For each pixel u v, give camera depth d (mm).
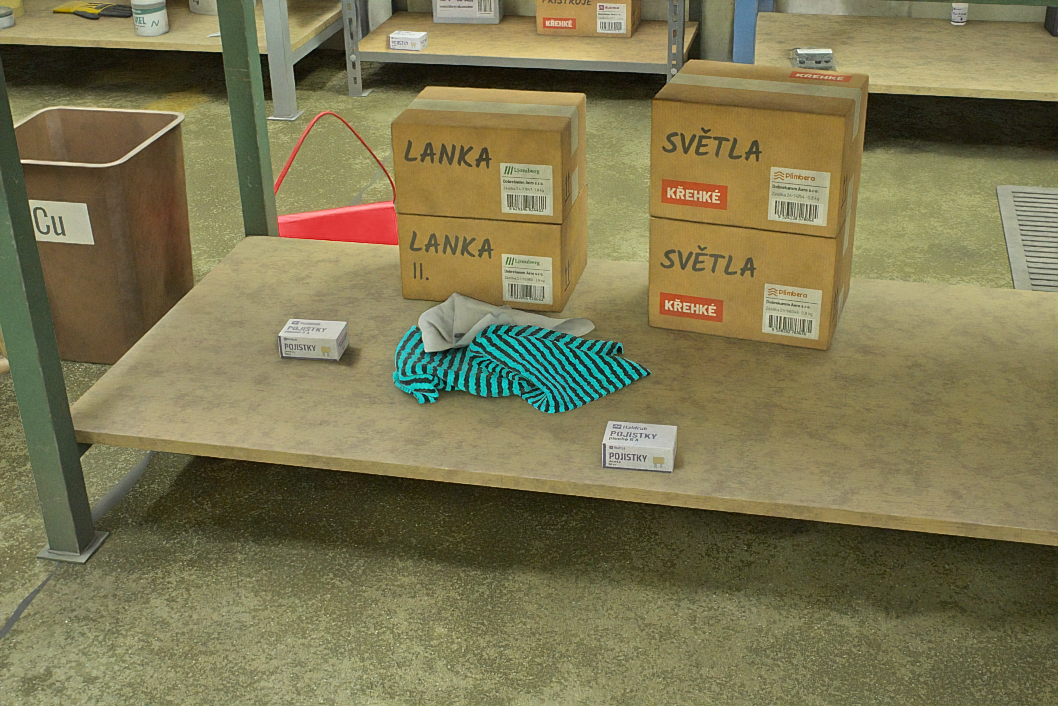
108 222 2187
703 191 1909
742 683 1602
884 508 1608
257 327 2059
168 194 2326
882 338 1984
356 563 1823
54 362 1742
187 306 2128
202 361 1967
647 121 3398
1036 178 3005
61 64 3967
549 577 1788
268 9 3349
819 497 1631
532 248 2040
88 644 1688
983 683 1592
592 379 1868
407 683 1614
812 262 1901
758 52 3299
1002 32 3415
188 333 2046
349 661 1651
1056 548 1818
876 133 3285
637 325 2037
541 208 2010
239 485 1995
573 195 2075
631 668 1629
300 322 1990
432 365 1854
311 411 1835
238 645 1681
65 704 1593
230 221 2884
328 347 1950
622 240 2751
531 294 2075
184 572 1813
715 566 1801
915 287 2132
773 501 1625
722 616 1710
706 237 1937
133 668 1647
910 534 1853
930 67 3163
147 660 1659
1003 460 1693
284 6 3366
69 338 2318
